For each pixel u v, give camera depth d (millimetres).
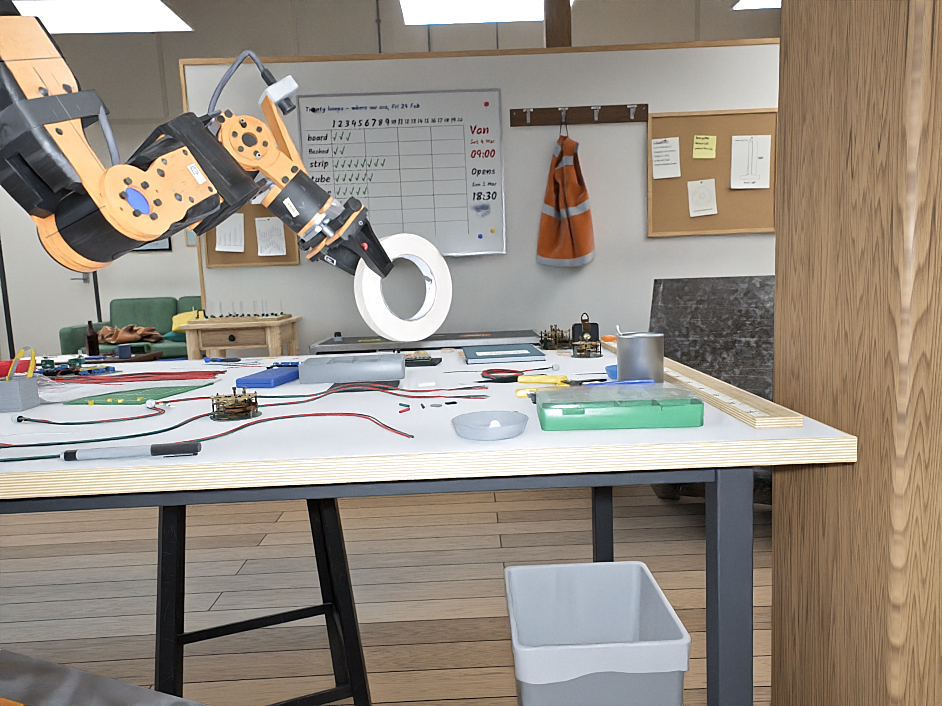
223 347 3419
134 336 5779
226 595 2037
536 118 3700
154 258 6448
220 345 3415
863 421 729
